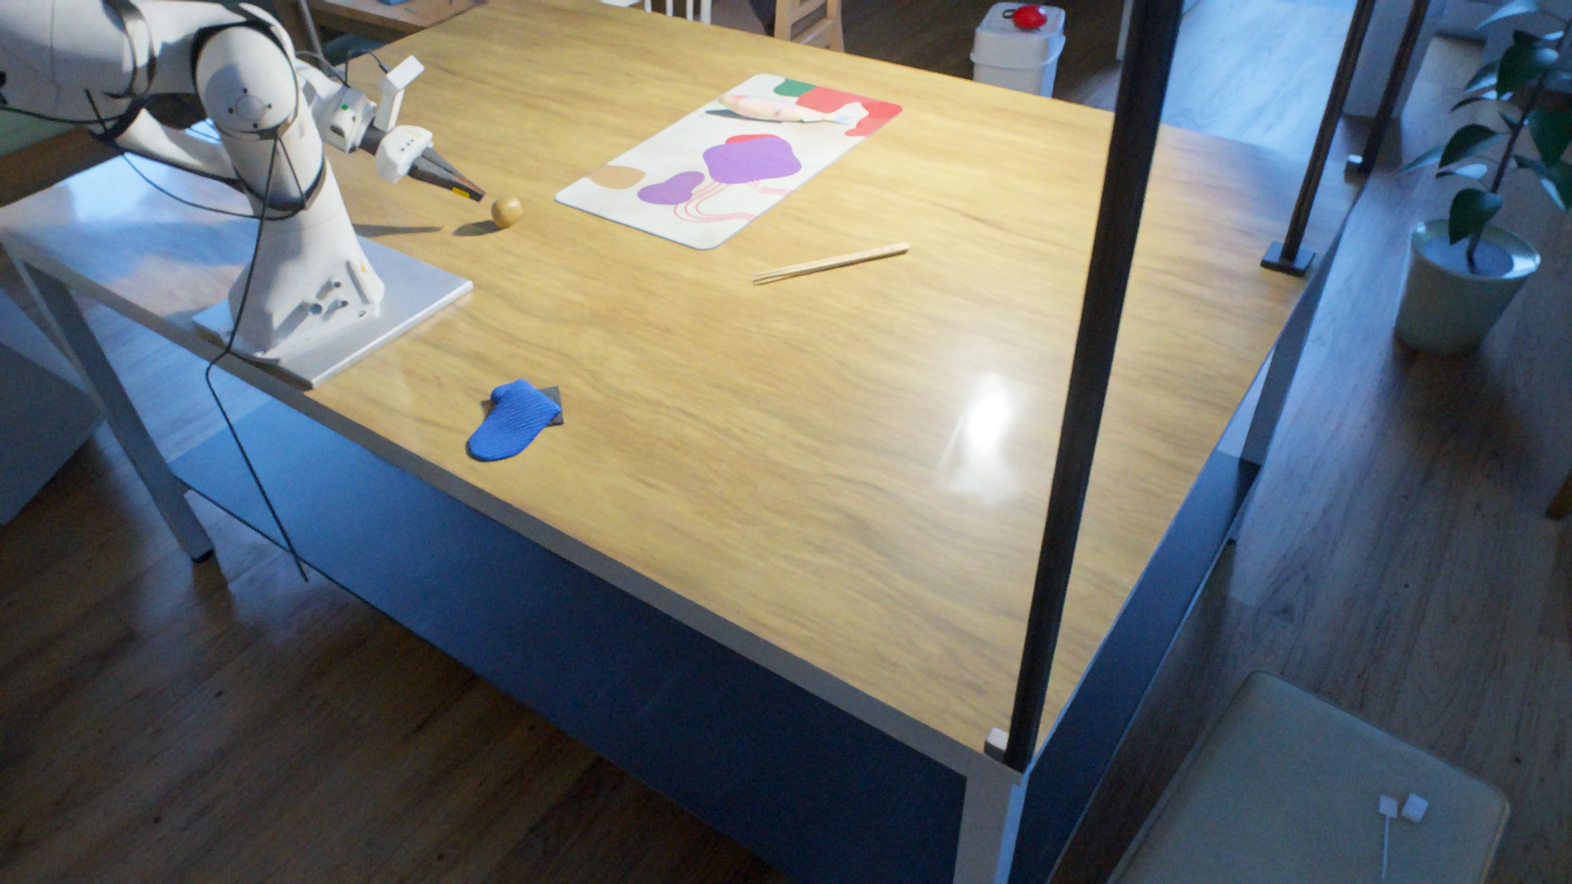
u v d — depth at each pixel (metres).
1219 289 1.466
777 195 1.712
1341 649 2.019
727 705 1.700
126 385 2.811
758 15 3.428
